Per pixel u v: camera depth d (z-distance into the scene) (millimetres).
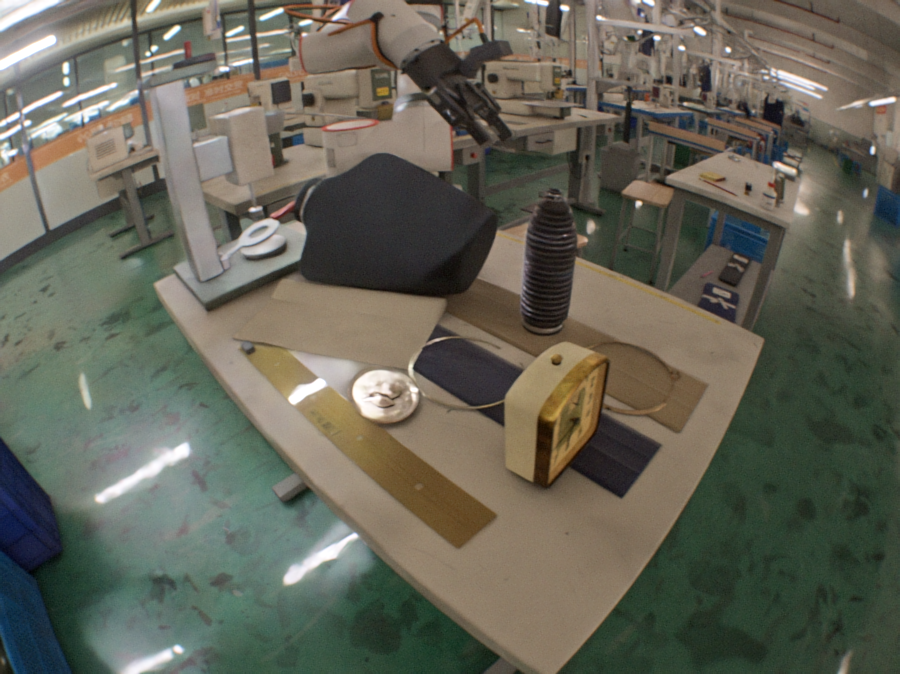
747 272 1907
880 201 3931
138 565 1020
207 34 2324
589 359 383
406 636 919
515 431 384
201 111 2432
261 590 1010
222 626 906
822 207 3805
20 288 2797
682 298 1708
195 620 907
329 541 1147
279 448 480
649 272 2296
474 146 1759
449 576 344
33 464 1282
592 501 395
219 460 1378
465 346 592
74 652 708
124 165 2537
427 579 342
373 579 1053
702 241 2663
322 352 595
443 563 354
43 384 1705
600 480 412
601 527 370
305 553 1113
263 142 692
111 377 1742
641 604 927
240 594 993
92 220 4021
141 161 2662
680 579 963
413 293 707
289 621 941
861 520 919
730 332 596
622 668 788
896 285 2287
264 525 1183
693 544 1043
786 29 6470
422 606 988
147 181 4371
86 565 977
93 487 1237
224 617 929
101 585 933
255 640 885
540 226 513
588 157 2794
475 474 431
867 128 9658
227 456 1393
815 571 845
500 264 775
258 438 1461
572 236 522
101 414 1544
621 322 625
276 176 1378
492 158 4296
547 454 369
